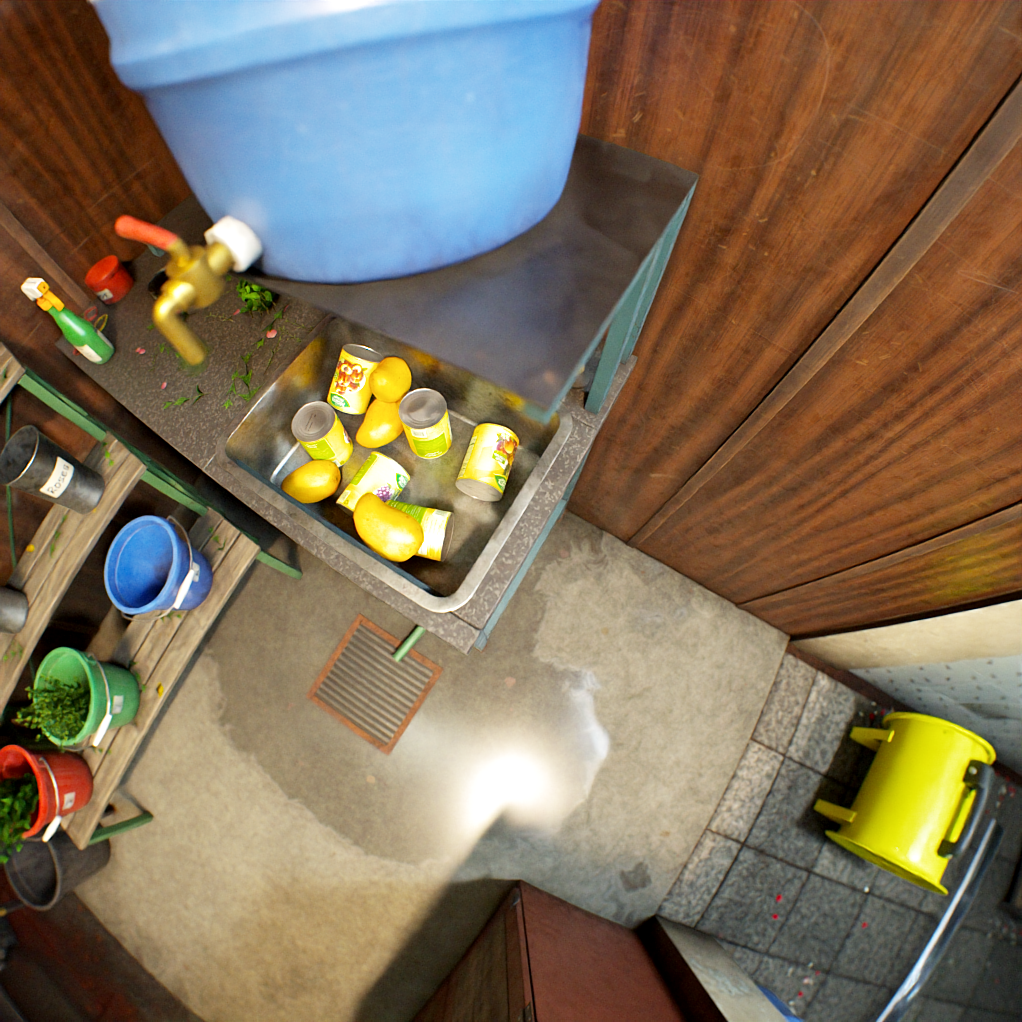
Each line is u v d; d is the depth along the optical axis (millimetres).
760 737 1105
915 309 333
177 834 1007
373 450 765
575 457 600
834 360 454
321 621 1257
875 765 893
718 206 389
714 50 254
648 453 876
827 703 1124
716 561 1092
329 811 1061
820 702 1127
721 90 283
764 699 1144
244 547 1027
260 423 667
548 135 235
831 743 1077
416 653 1220
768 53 233
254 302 675
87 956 800
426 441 700
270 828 1035
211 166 201
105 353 681
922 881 680
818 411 533
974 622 589
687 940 819
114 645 1216
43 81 421
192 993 803
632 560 1309
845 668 1110
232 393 652
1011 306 254
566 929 803
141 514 1250
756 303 463
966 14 120
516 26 152
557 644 1228
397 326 288
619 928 902
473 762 1116
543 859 1012
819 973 795
